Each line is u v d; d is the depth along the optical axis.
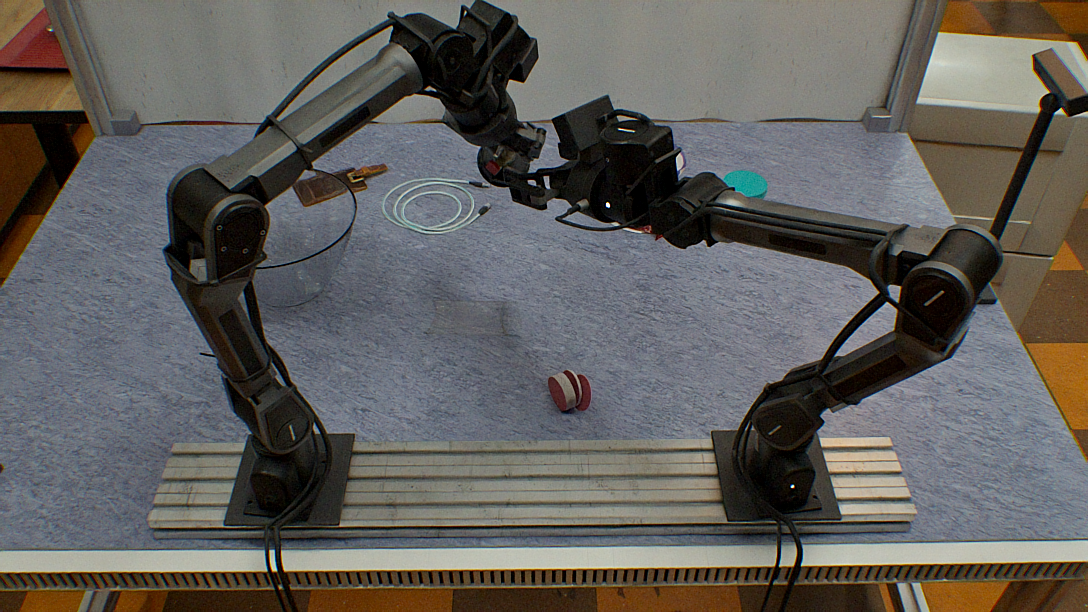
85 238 1.556
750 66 1.747
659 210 0.982
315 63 1.736
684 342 1.380
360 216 1.602
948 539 1.132
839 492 1.134
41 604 1.934
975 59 2.105
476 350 1.366
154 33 1.699
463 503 1.124
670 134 0.987
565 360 1.352
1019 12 3.998
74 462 1.213
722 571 1.116
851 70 1.761
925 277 0.804
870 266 0.823
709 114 1.836
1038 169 2.036
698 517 1.110
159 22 1.685
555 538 1.132
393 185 1.669
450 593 1.960
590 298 1.450
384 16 1.670
